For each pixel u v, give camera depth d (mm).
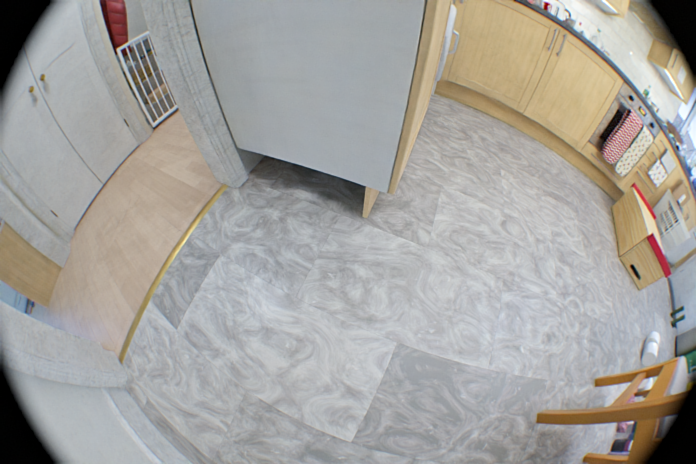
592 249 651
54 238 402
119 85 617
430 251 645
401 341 507
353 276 601
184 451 263
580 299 525
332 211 715
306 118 461
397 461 325
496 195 786
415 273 608
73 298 413
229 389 412
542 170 930
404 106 347
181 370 413
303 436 364
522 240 673
